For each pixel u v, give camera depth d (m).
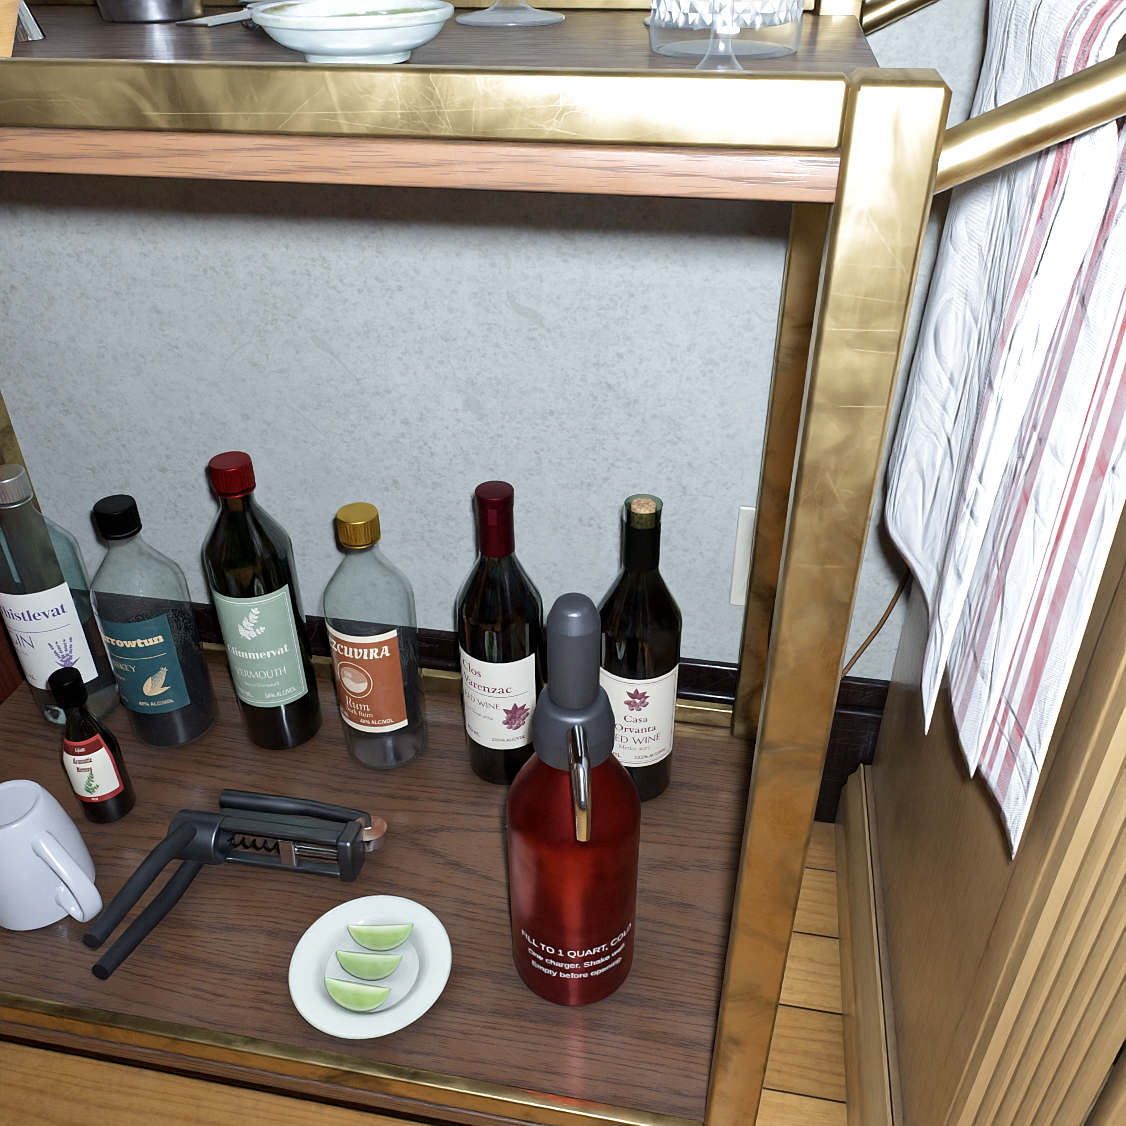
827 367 0.358
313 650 1.133
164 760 0.985
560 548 1.018
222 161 0.363
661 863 0.876
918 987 0.753
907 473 0.577
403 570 1.071
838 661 0.427
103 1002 0.772
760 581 0.898
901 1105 0.770
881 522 0.934
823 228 0.725
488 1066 0.727
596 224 0.834
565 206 0.831
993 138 0.315
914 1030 0.752
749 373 0.879
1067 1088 0.564
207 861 0.860
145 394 1.011
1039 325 0.369
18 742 1.008
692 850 0.887
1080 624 0.425
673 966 0.793
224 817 0.868
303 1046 0.741
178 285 0.938
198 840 0.853
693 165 0.333
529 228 0.847
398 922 0.816
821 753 0.456
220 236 0.903
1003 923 0.546
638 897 0.847
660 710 0.873
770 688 0.443
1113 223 0.410
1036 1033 0.548
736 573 0.988
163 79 0.353
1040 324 0.369
